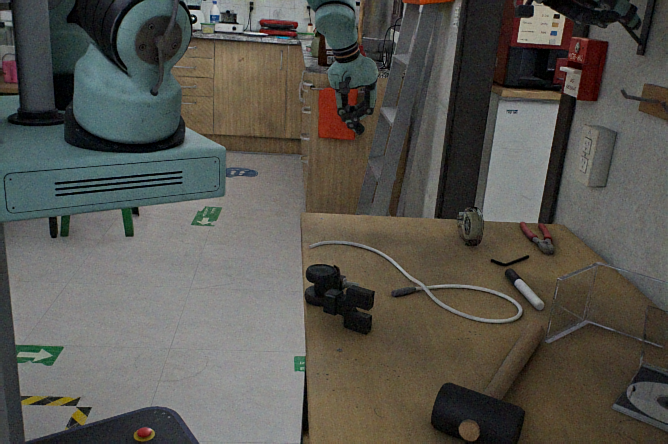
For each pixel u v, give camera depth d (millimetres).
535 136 3078
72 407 2040
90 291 2791
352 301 947
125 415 1605
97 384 2163
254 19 5421
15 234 3327
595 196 1406
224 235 3520
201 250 3301
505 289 1142
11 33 5107
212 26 5260
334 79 1502
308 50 4059
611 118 1353
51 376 2187
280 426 2024
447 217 2741
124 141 917
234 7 5381
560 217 1577
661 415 808
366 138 3424
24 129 1006
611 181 1341
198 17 5087
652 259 1181
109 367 2261
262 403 2129
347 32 1420
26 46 1008
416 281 1124
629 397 841
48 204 871
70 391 2117
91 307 2658
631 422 797
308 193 3504
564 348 959
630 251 1256
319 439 726
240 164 4927
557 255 1316
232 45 4929
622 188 1296
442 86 2825
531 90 3018
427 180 3033
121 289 2829
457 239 1363
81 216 3639
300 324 2647
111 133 908
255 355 2401
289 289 2947
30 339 2396
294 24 5074
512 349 887
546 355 936
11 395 1054
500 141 3075
